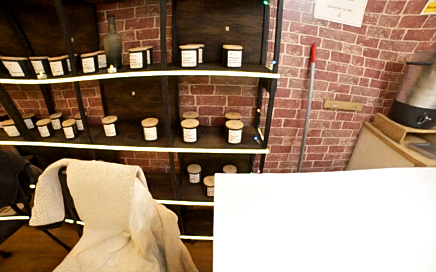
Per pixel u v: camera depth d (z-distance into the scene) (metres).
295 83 1.038
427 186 0.552
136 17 0.856
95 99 1.050
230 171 1.184
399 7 0.831
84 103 1.058
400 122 0.894
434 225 0.423
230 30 0.889
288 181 0.601
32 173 0.802
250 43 0.920
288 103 1.093
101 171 0.651
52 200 0.653
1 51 0.874
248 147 0.936
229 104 1.091
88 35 0.857
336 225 0.436
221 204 0.515
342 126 1.166
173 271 0.879
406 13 0.844
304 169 1.316
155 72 0.742
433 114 0.797
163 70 0.746
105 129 0.949
